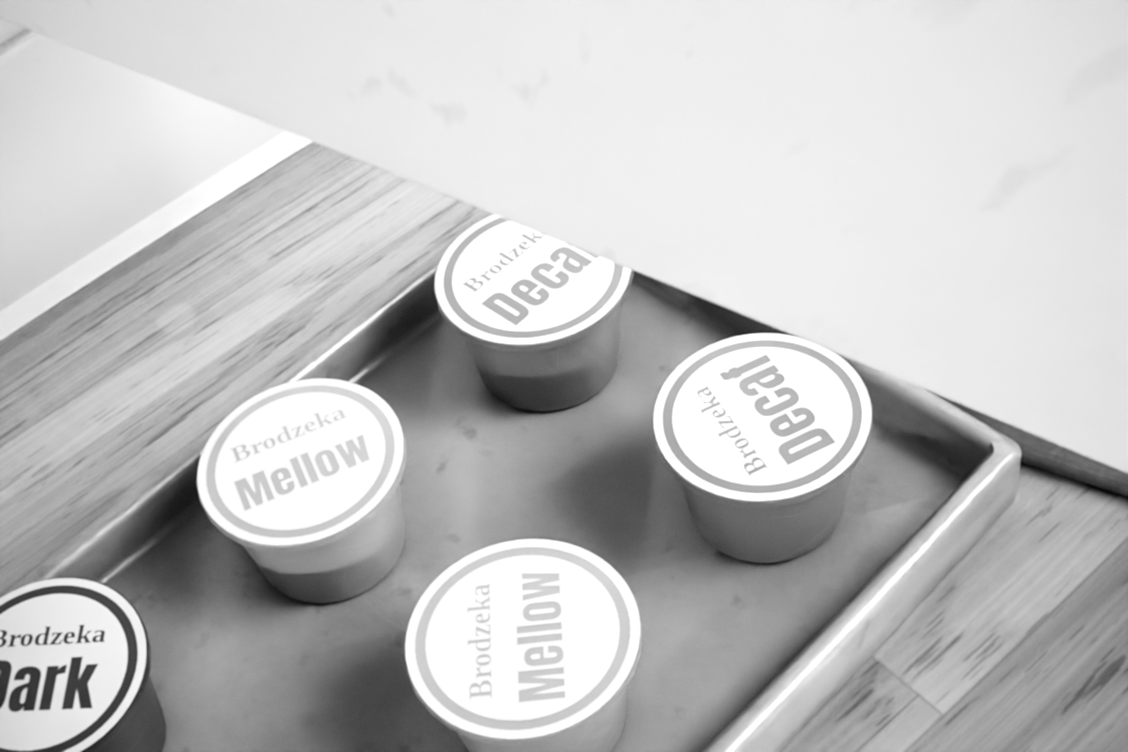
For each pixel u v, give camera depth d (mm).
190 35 93
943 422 353
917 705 326
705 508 337
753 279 97
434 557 358
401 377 394
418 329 403
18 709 307
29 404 411
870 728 324
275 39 89
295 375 382
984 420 367
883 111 73
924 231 82
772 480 324
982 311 89
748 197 86
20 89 396
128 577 363
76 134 415
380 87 90
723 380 342
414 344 401
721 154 83
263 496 335
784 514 330
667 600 343
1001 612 338
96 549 357
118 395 409
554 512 362
